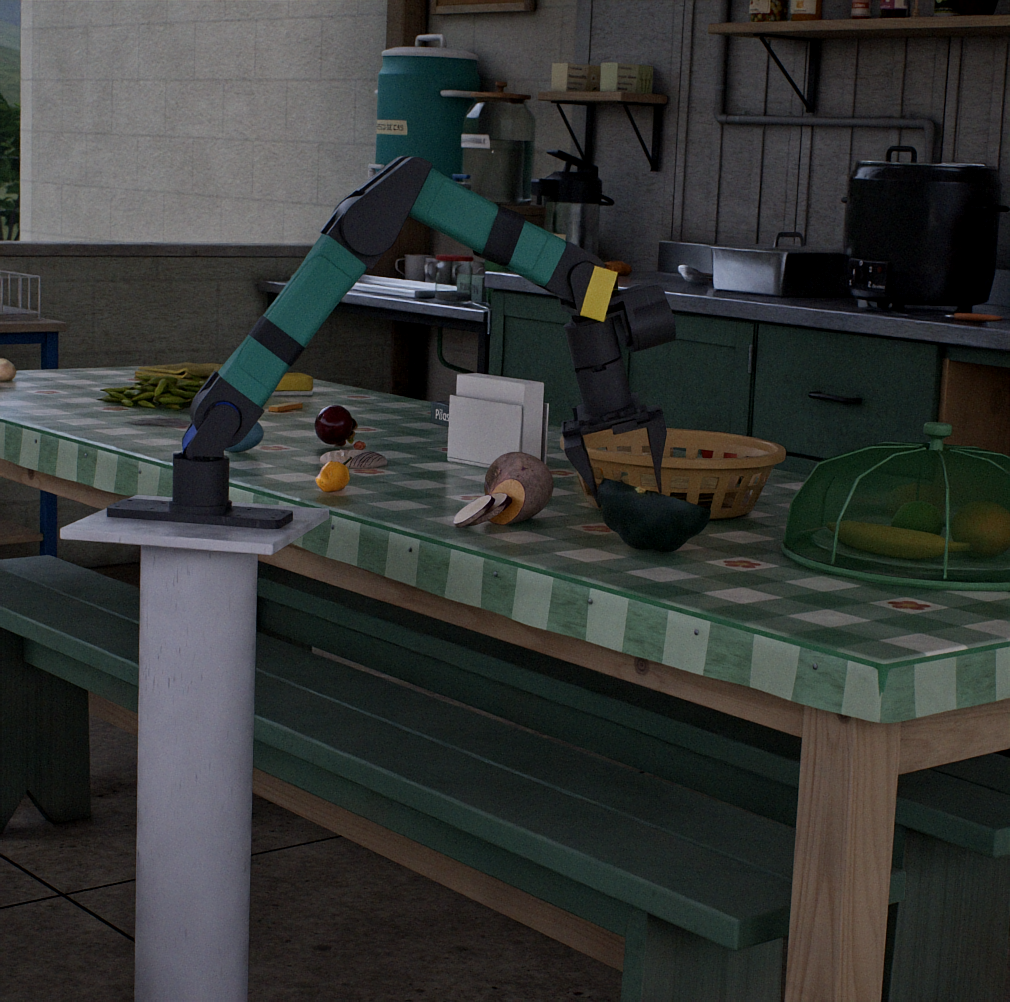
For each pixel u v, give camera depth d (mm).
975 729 2127
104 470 2997
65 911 3244
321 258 2265
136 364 5842
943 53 4810
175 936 2321
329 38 6714
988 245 4417
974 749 2131
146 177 7684
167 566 2258
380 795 2773
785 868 2256
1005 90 4683
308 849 3580
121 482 2962
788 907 2145
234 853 2331
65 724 3639
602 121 5730
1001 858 2692
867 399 4266
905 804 2523
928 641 1974
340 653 3688
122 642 3139
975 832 2442
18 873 3402
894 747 2019
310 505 2597
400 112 5925
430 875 3092
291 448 3053
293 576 3675
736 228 5362
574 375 4972
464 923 3267
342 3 6645
